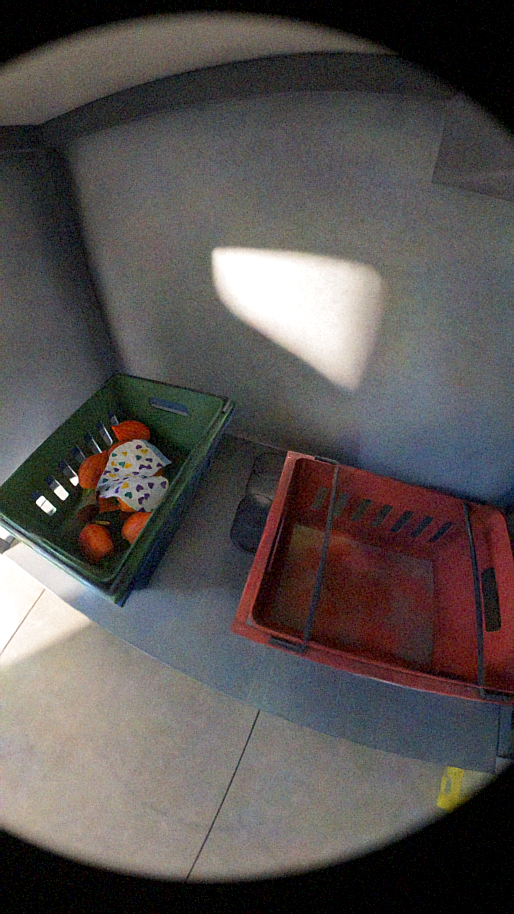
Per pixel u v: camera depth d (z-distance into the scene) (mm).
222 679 372
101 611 447
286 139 274
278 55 178
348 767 369
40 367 573
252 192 343
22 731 420
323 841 284
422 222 280
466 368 381
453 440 481
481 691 205
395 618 404
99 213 448
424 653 358
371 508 456
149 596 466
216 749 415
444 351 383
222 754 408
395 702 321
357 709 324
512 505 447
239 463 660
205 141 308
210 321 541
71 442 527
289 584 464
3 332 467
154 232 444
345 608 427
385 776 346
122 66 187
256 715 456
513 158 77
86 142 351
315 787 353
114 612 447
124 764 395
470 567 372
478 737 258
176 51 169
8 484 418
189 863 272
